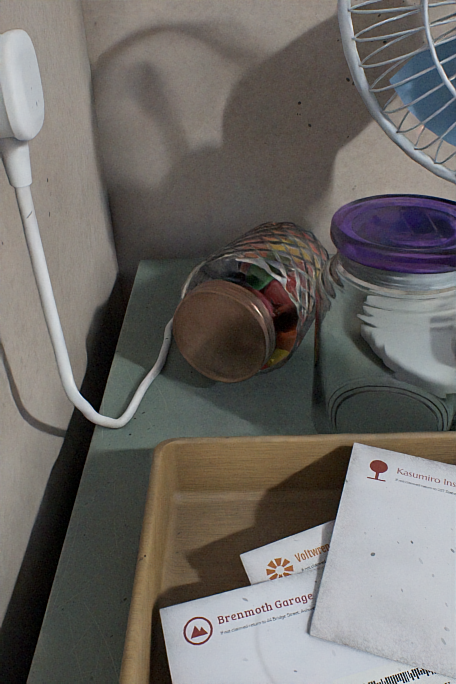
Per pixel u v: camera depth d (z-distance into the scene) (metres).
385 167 0.661
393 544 0.319
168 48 0.602
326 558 0.321
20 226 0.409
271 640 0.292
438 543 0.318
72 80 0.546
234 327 0.448
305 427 0.454
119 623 0.333
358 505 0.336
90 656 0.318
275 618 0.299
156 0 0.581
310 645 0.289
